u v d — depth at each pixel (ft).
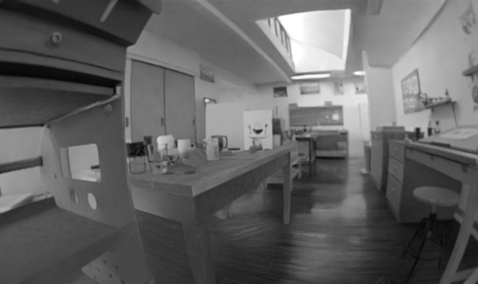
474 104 2.819
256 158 3.208
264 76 20.090
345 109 19.780
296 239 5.094
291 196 8.849
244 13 8.052
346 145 18.051
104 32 0.632
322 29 12.559
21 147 3.883
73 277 1.166
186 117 12.596
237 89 24.875
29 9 0.250
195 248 2.038
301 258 4.179
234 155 3.695
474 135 2.149
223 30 9.757
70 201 1.161
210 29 9.502
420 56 5.954
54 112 0.905
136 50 8.126
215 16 7.572
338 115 20.160
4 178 3.182
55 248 0.654
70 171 5.783
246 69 17.489
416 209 4.483
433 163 2.823
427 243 3.316
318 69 17.457
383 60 12.519
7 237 0.550
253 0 6.939
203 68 14.027
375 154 9.509
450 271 1.519
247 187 3.192
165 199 2.173
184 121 12.434
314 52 17.360
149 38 8.735
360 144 19.528
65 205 1.199
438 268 2.289
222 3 7.078
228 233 5.742
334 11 9.132
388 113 11.391
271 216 6.833
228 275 3.764
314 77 20.131
